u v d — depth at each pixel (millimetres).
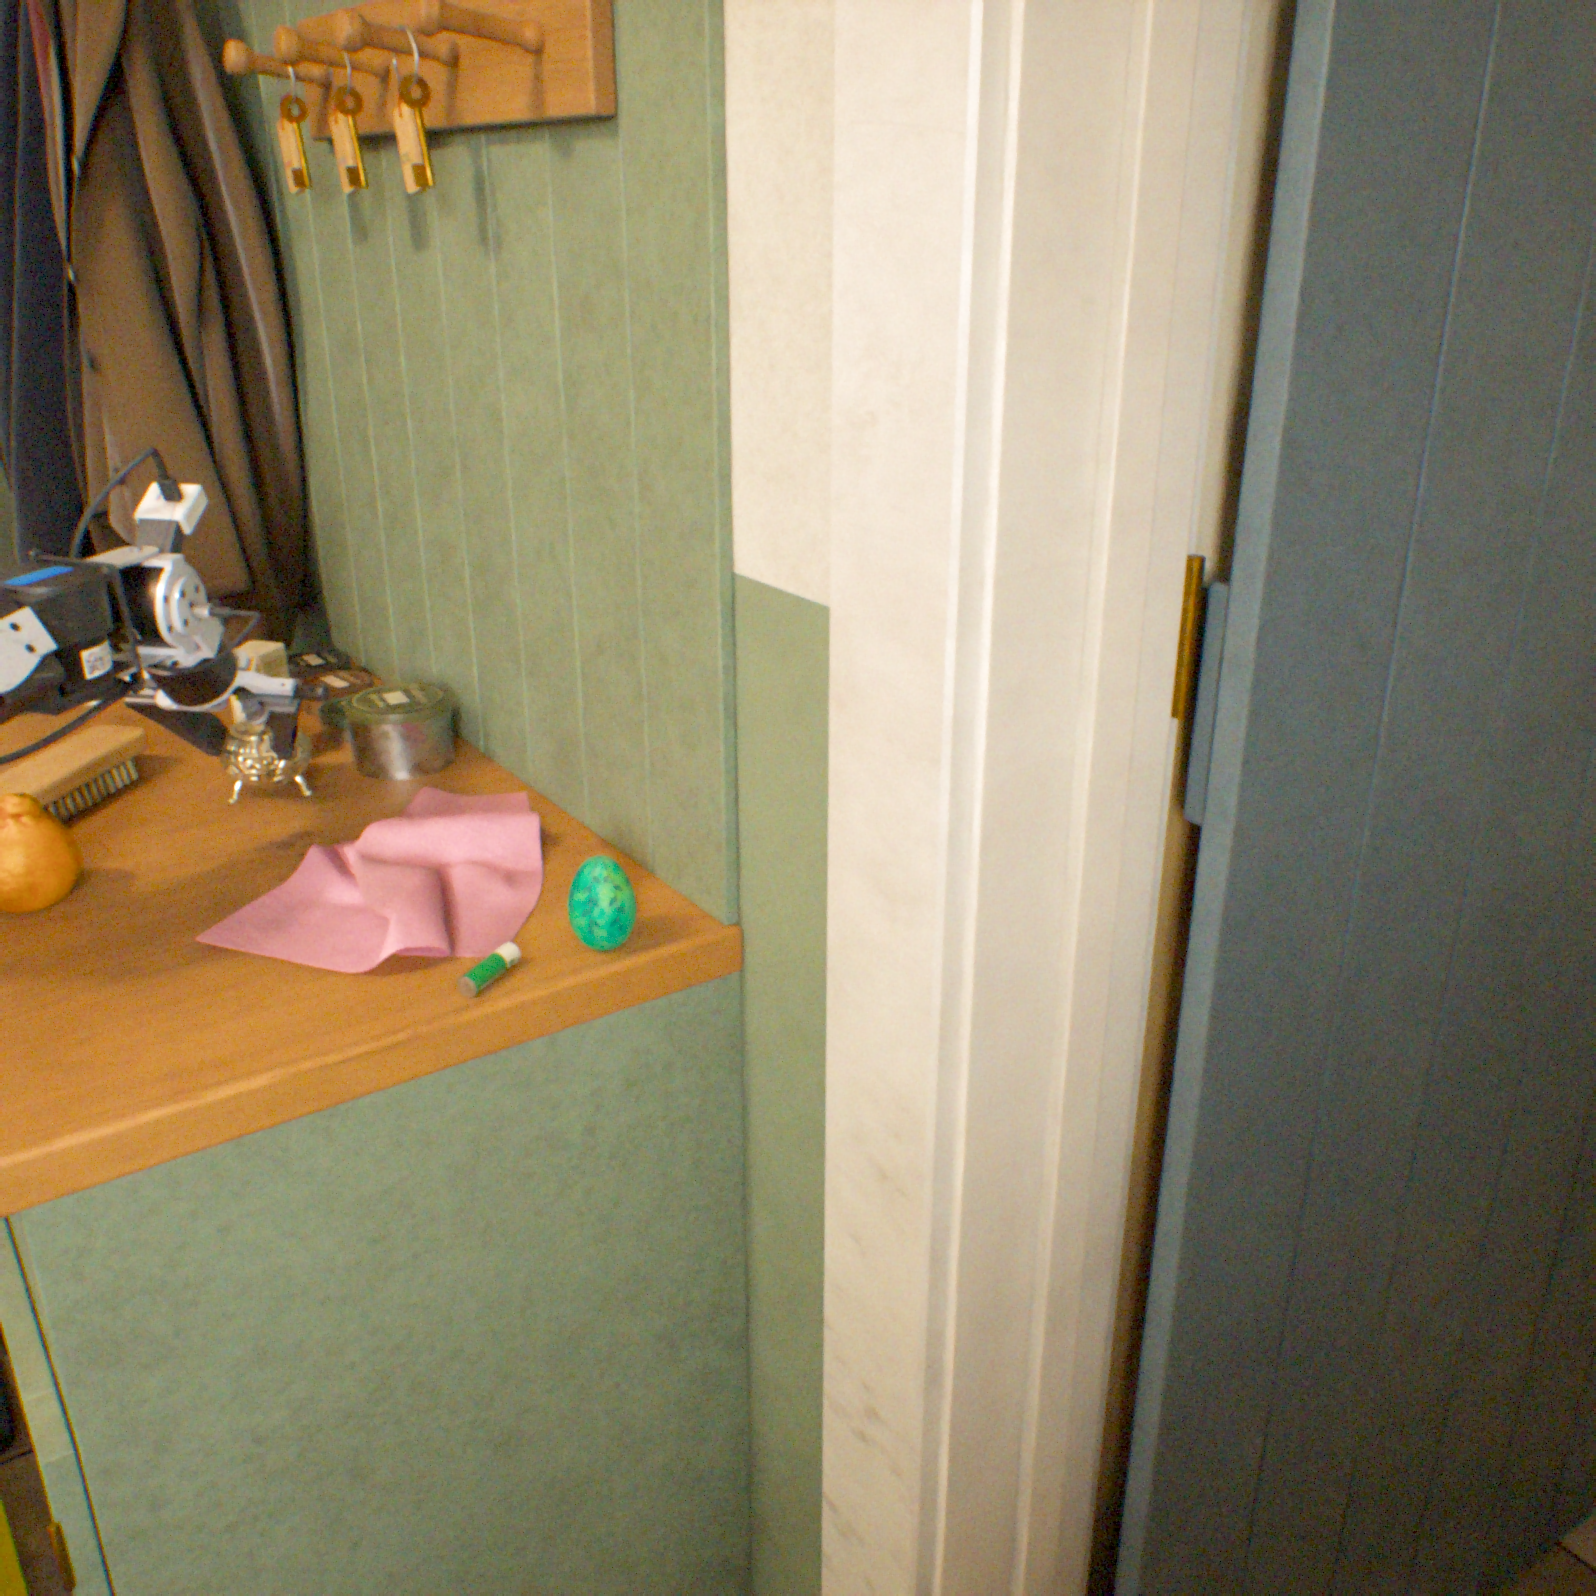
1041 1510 975
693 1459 1123
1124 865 827
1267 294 707
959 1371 890
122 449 1386
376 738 1206
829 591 811
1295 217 685
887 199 673
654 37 812
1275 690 780
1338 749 829
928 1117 813
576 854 1081
